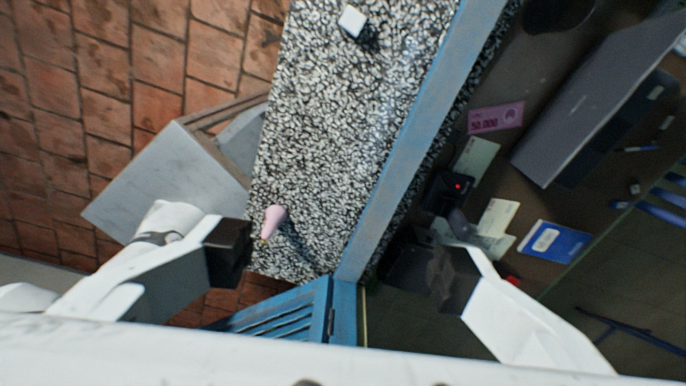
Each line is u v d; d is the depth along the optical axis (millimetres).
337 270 662
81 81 1383
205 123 652
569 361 55
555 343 59
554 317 66
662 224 1703
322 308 560
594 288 1979
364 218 576
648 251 1806
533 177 554
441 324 2213
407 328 2248
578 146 470
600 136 676
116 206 668
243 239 85
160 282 66
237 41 1280
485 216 820
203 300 2152
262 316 674
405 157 508
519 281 896
